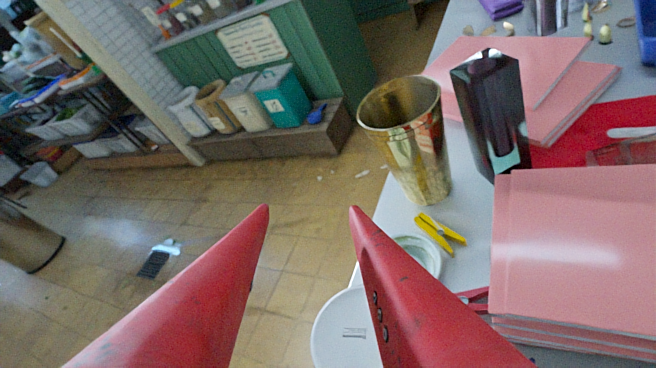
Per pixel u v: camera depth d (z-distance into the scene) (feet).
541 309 0.960
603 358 0.981
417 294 0.236
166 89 8.287
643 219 0.999
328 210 5.979
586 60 1.767
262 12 6.123
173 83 8.438
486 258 1.314
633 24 1.776
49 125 9.740
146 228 8.211
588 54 1.789
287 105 6.490
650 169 1.084
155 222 8.216
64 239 9.698
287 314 4.941
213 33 6.905
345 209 5.820
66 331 6.897
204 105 7.370
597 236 1.022
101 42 7.100
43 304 7.940
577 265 0.994
